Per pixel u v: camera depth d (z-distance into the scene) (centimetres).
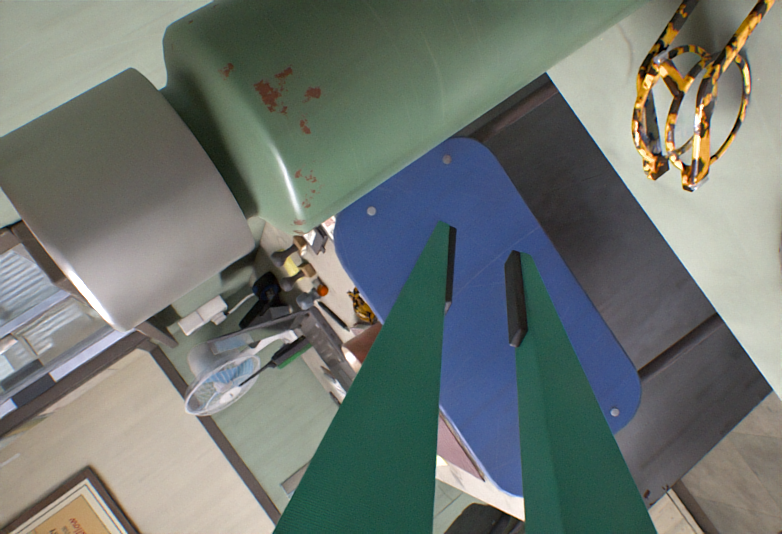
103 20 41.4
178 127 19.6
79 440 225.7
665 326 94.4
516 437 76.1
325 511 7.9
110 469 226.6
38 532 218.3
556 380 11.9
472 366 75.1
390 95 21.4
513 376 75.9
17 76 40.9
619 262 94.2
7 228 59.8
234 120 20.1
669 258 96.1
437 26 21.6
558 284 76.5
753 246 36.1
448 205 74.4
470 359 75.1
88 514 222.2
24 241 60.4
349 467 8.6
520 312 13.7
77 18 39.6
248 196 21.9
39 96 44.5
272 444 239.4
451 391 74.8
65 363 187.8
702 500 227.0
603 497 9.8
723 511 219.8
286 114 20.0
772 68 29.2
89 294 19.3
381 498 8.3
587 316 77.1
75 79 45.4
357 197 23.8
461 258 74.7
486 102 24.6
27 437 222.4
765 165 32.5
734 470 199.6
